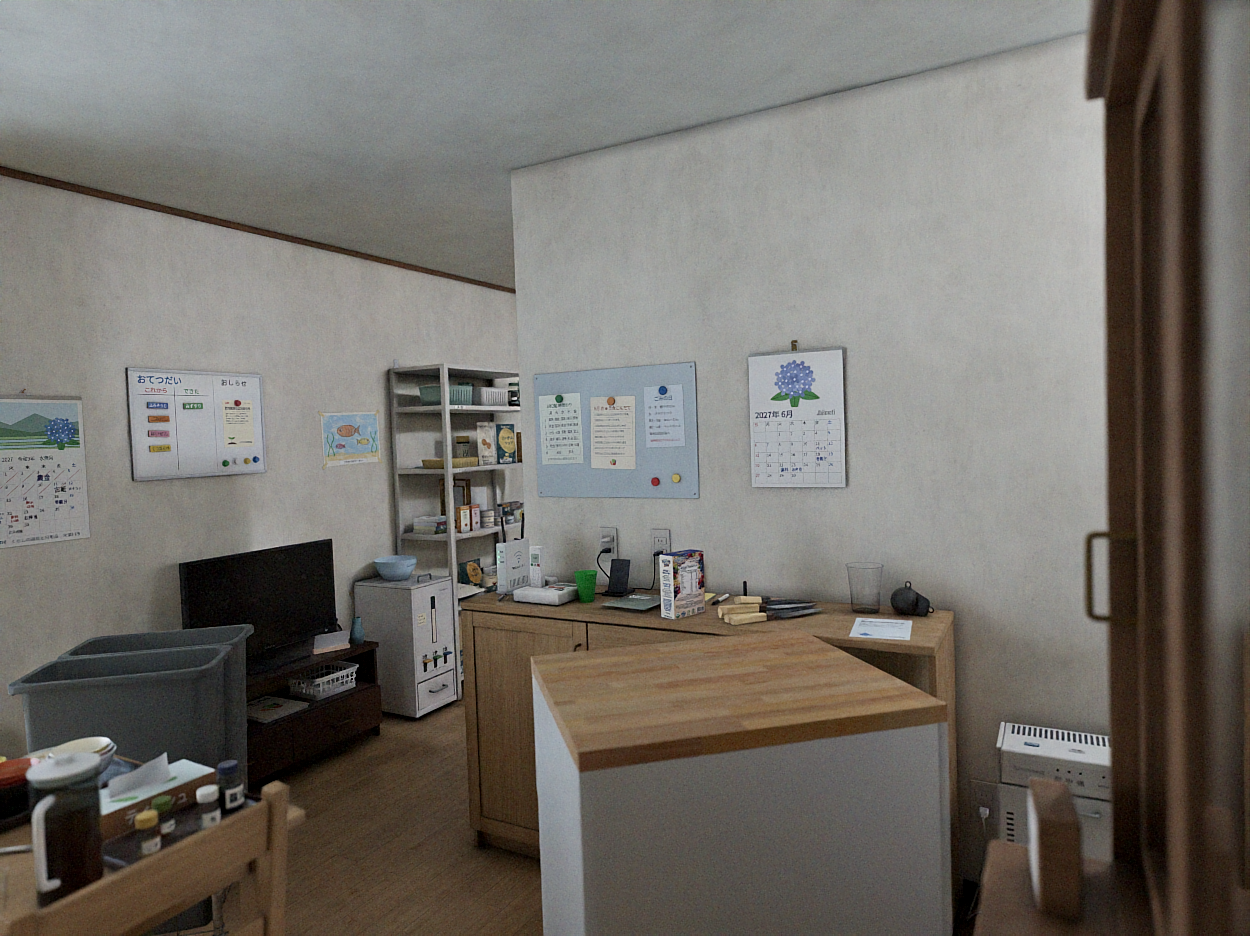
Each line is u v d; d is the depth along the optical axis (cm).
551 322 313.0
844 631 225.7
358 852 289.5
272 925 144.2
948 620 235.2
